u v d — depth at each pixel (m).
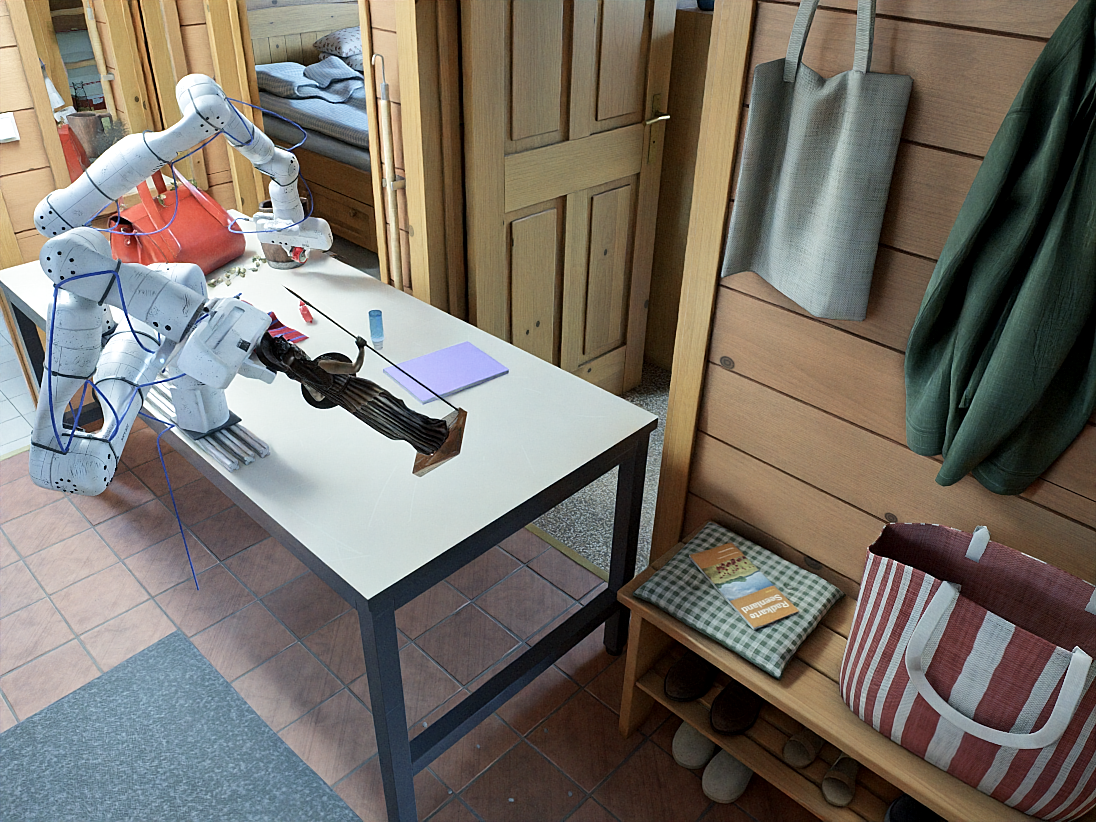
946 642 1.279
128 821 1.723
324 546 1.420
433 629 2.212
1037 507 1.386
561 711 2.004
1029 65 1.154
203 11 2.651
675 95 2.877
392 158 2.216
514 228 2.449
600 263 2.804
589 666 2.121
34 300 2.185
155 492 2.658
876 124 1.282
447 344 2.030
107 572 2.353
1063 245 1.107
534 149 2.373
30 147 2.447
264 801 1.774
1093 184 1.063
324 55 5.483
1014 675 1.222
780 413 1.688
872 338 1.484
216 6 2.636
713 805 1.807
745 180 1.444
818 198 1.405
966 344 1.246
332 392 1.247
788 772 1.653
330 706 1.998
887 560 1.331
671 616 1.663
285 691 2.031
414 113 2.111
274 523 1.483
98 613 2.221
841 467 1.634
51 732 1.895
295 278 2.333
